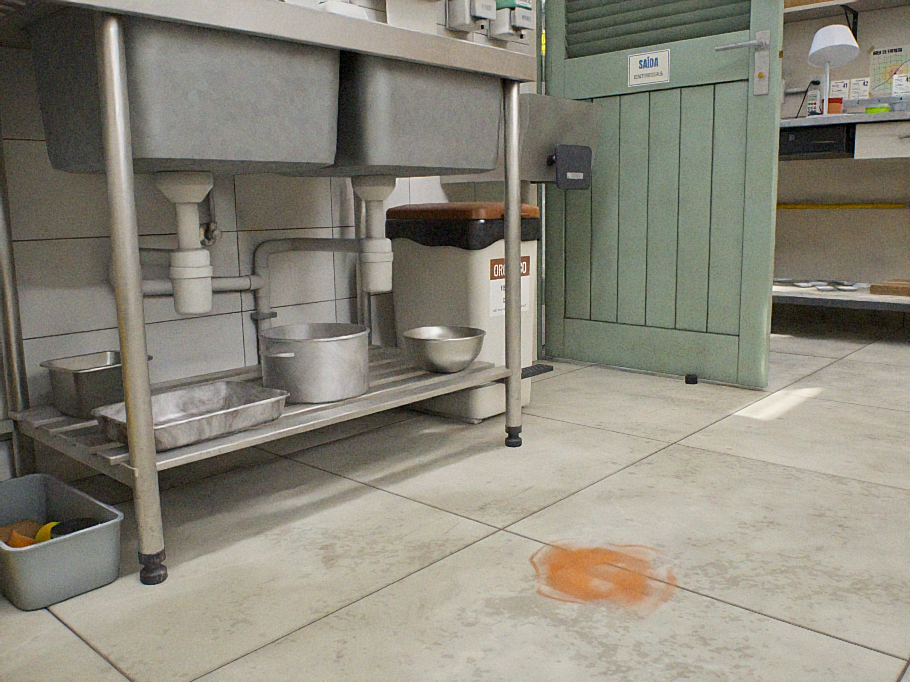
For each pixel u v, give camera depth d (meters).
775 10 2.205
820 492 1.547
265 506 1.528
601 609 1.116
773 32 2.217
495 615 1.106
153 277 1.780
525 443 1.909
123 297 1.135
